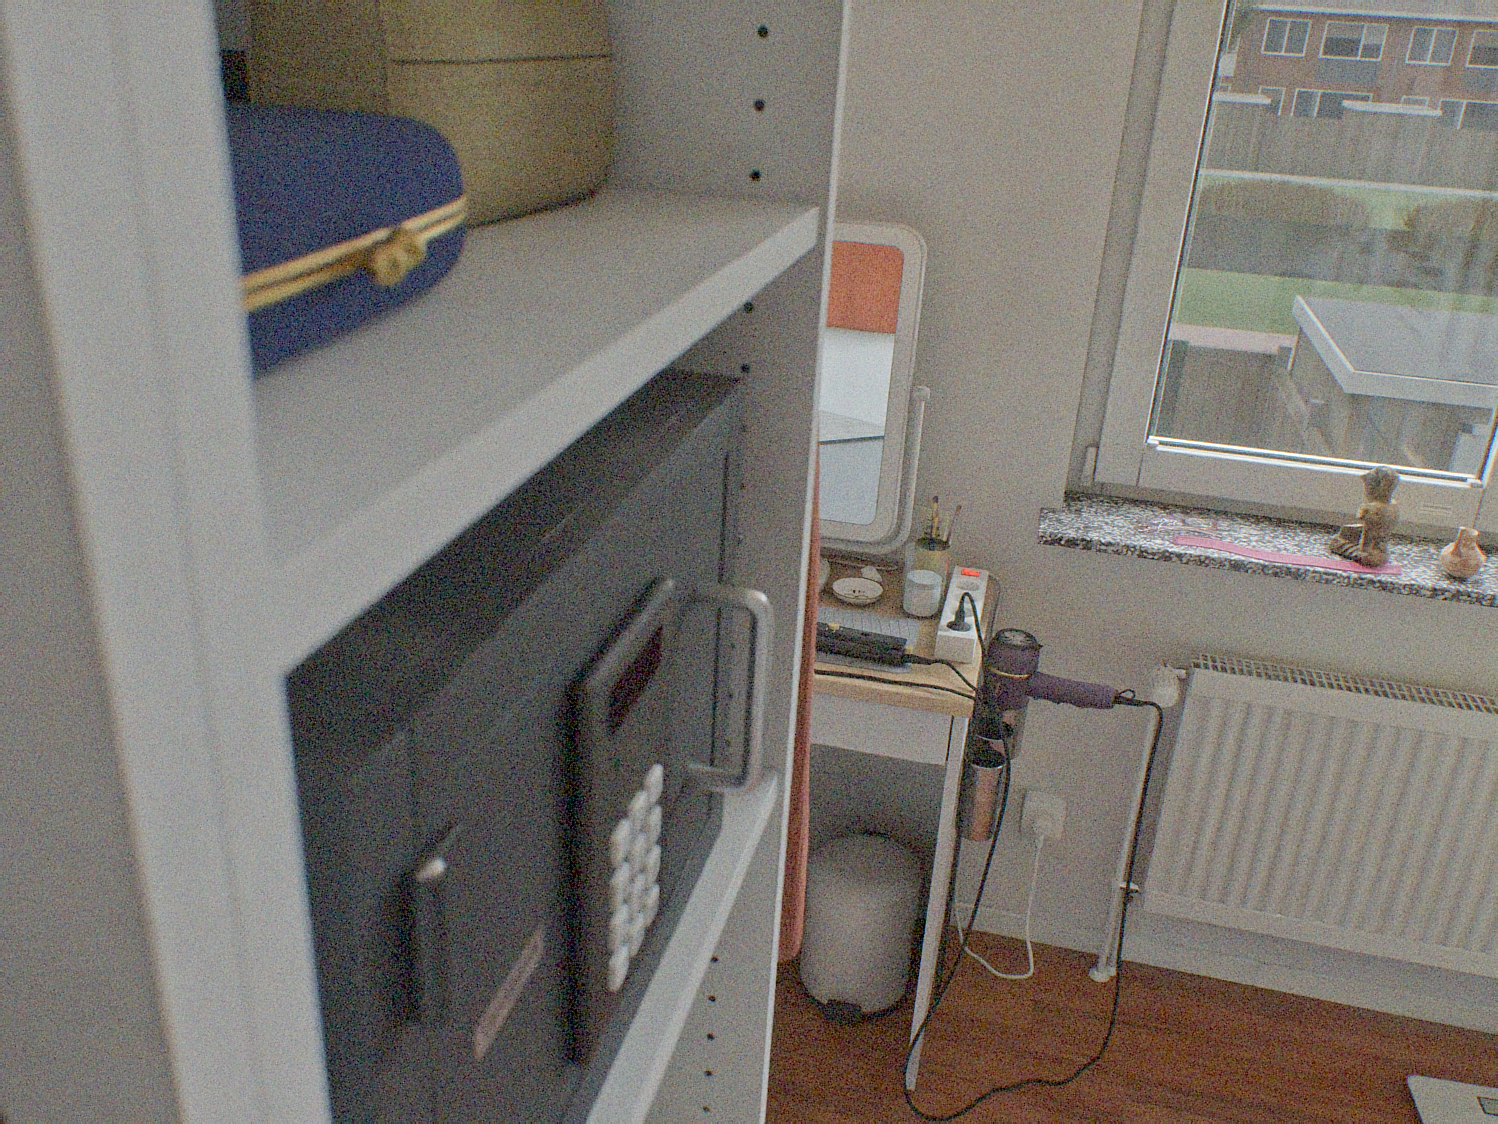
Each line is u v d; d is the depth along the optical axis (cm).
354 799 27.7
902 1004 233.9
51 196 14.5
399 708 30.4
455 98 46.3
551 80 51.9
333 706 30.3
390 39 43.6
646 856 50.5
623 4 60.2
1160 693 208.4
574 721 41.0
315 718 29.8
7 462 15.6
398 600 35.7
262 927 21.1
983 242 204.5
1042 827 235.2
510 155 50.3
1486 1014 233.7
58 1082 20.1
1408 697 207.2
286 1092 22.6
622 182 63.4
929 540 215.9
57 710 17.0
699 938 60.6
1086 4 188.2
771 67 59.7
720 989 81.8
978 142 199.0
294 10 43.5
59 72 14.3
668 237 51.1
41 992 19.3
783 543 68.8
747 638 71.6
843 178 206.0
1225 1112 214.7
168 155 16.2
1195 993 240.7
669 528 49.8
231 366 18.1
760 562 69.6
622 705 44.0
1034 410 212.8
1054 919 249.8
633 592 46.3
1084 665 228.0
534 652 37.1
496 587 36.8
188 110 16.5
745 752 57.6
